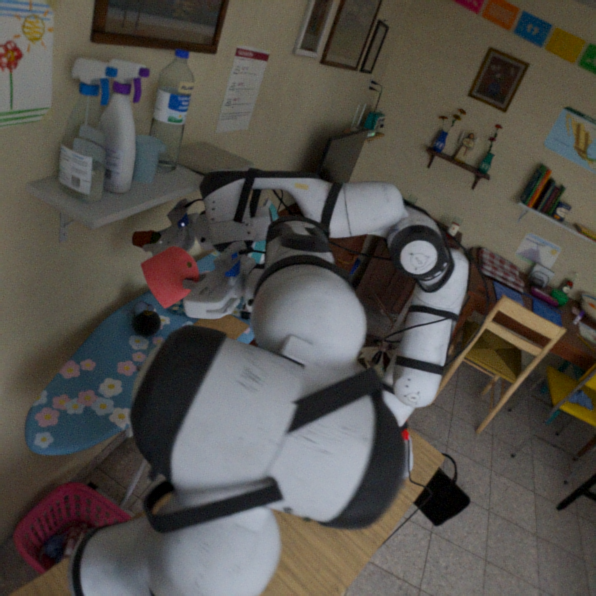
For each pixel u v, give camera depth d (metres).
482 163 2.693
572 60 2.310
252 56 1.257
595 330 2.537
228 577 0.266
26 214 0.796
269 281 0.407
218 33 1.024
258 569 0.278
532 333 2.363
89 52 0.738
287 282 0.360
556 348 2.335
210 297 0.758
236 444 0.270
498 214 2.892
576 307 2.759
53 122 0.748
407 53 2.701
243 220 0.894
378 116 2.694
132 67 0.703
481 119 2.687
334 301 0.345
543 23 2.294
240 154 1.528
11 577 1.220
